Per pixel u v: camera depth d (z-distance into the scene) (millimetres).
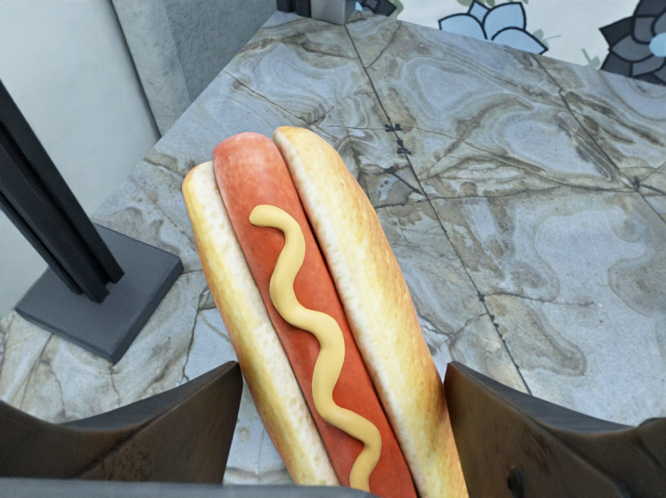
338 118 331
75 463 65
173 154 312
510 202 290
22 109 590
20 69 570
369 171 304
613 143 319
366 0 397
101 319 234
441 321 247
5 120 158
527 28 361
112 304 238
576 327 245
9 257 640
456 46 378
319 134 322
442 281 260
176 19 751
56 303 238
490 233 278
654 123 330
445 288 258
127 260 253
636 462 59
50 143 647
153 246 259
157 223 281
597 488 66
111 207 287
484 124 328
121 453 75
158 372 232
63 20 605
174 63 741
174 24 750
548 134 323
